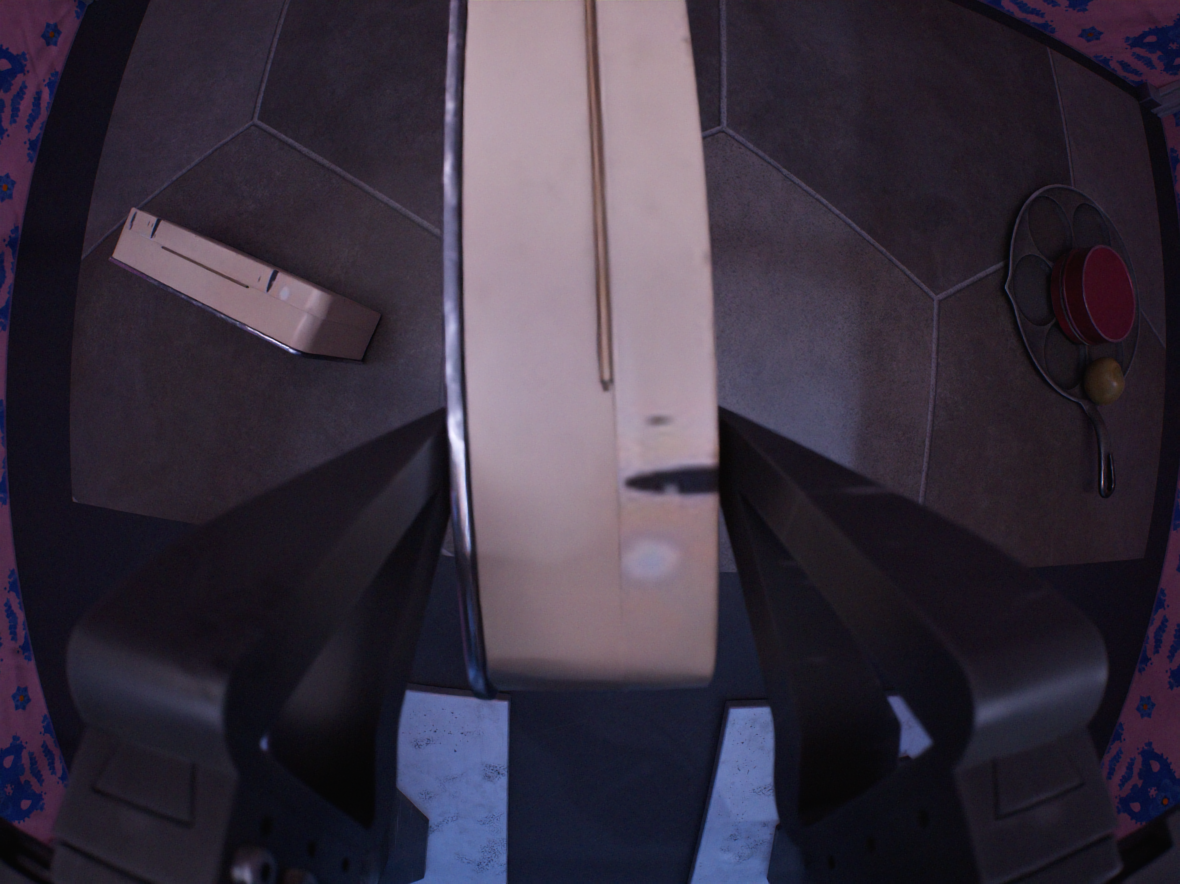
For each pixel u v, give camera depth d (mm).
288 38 417
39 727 440
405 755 460
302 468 451
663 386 89
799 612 82
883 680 484
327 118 427
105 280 429
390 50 423
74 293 428
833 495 71
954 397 464
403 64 425
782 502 78
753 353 455
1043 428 470
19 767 385
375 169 433
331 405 447
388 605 80
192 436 445
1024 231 443
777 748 77
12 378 431
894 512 66
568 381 90
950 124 443
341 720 69
